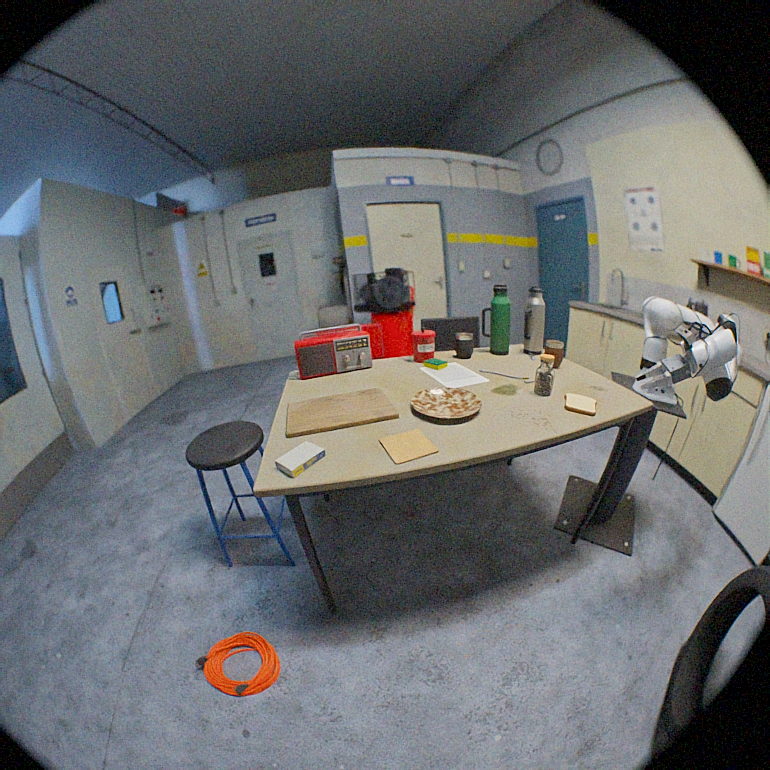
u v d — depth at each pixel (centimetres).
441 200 263.6
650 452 120.9
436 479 152.7
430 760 31.0
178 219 413.5
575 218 189.9
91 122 141.6
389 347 245.3
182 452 211.8
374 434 67.9
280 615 88.4
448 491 142.2
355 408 78.6
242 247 378.4
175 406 315.7
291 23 101.1
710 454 64.5
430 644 71.2
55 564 93.2
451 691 53.0
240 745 37.2
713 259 54.2
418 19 93.2
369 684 60.7
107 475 184.9
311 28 114.8
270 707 52.8
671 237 87.2
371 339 169.3
